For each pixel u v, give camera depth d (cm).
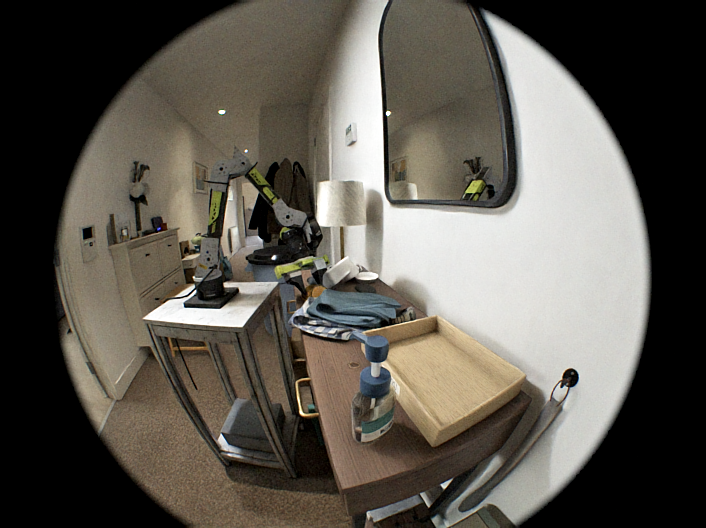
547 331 27.0
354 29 76.7
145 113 117.7
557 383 22.1
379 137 76.9
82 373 88.7
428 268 59.9
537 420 24.4
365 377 22.3
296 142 275.8
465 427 23.8
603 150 12.8
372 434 23.0
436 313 58.0
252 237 898.7
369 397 22.0
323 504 62.9
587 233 19.2
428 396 31.1
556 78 14.2
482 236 40.0
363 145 93.3
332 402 31.5
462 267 46.8
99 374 77.8
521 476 25.2
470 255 44.0
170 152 194.4
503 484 28.9
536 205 27.1
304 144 279.7
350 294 63.4
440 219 52.2
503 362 31.6
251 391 56.2
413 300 69.3
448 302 52.7
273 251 182.6
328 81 143.0
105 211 96.5
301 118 266.4
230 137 346.5
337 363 40.8
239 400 91.5
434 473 23.3
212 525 39.8
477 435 23.1
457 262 48.3
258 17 75.1
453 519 41.4
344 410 30.0
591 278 19.2
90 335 74.2
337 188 77.7
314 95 211.3
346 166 121.8
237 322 51.7
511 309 34.5
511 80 22.6
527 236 29.9
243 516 50.1
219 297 62.9
